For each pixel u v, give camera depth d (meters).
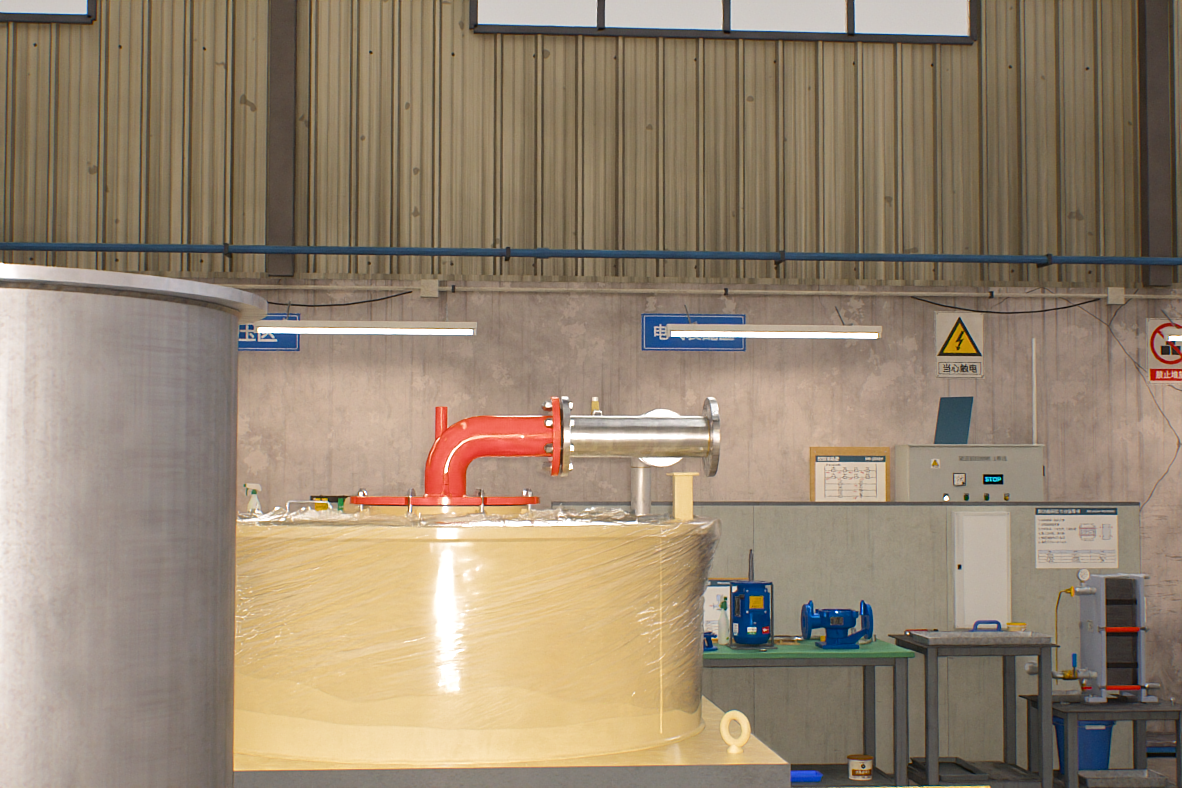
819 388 10.502
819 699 8.696
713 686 8.653
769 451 10.457
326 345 10.259
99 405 2.143
